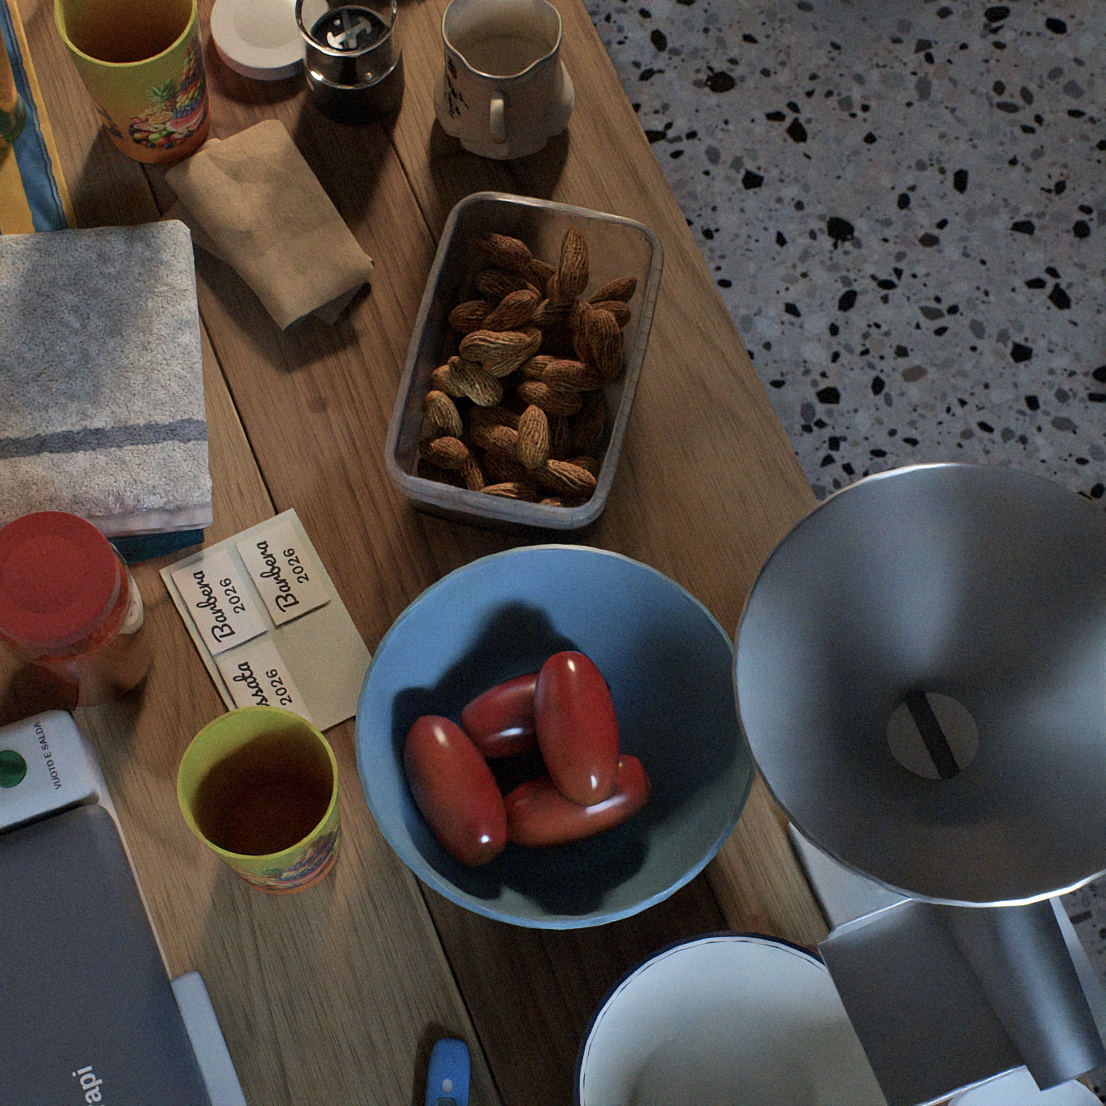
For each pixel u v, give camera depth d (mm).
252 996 1273
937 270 2403
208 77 1468
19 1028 1190
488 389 1359
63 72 1469
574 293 1357
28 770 1236
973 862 1015
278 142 1426
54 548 1224
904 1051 1116
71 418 1367
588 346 1357
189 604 1347
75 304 1392
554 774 1243
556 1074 1260
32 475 1355
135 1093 1179
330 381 1398
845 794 1034
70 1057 1185
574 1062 1262
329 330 1409
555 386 1346
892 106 2468
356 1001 1273
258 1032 1267
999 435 2341
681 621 1294
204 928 1286
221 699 1330
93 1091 1179
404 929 1286
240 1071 1260
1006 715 1073
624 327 1409
